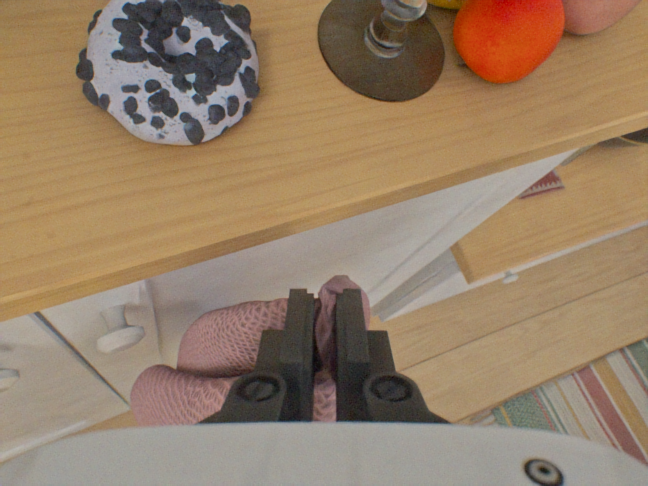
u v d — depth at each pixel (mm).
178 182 267
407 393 121
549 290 1344
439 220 545
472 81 333
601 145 880
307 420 131
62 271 241
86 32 283
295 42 312
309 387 128
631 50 371
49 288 238
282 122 292
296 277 535
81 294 259
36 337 372
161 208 260
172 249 255
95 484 77
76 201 252
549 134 332
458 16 316
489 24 298
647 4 389
